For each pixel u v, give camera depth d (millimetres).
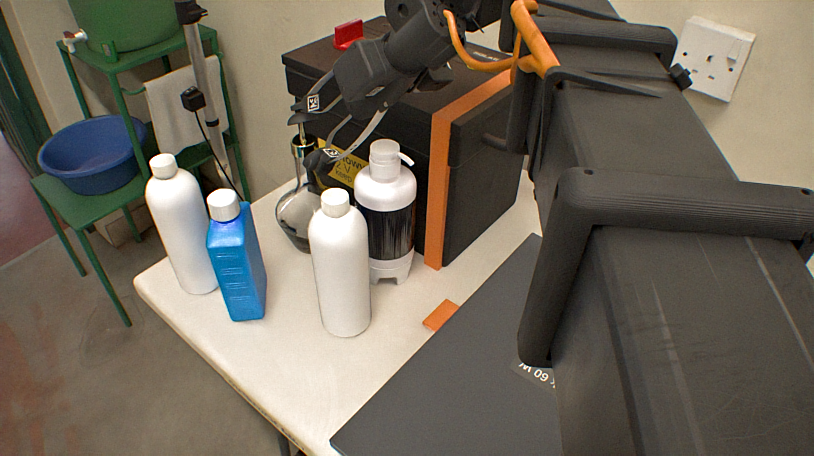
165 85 1202
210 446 1263
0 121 2246
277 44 1218
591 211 99
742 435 69
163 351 1468
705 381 75
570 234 104
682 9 632
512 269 709
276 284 705
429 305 684
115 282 1659
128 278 1674
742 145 673
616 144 128
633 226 101
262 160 1565
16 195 1997
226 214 561
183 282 668
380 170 593
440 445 525
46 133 1542
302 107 621
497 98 613
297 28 1140
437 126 582
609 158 123
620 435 78
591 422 93
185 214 594
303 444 550
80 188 1306
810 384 74
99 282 1657
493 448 523
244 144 1586
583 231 103
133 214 1777
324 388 590
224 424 1309
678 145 129
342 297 585
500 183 746
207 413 1330
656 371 77
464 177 643
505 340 623
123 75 1533
